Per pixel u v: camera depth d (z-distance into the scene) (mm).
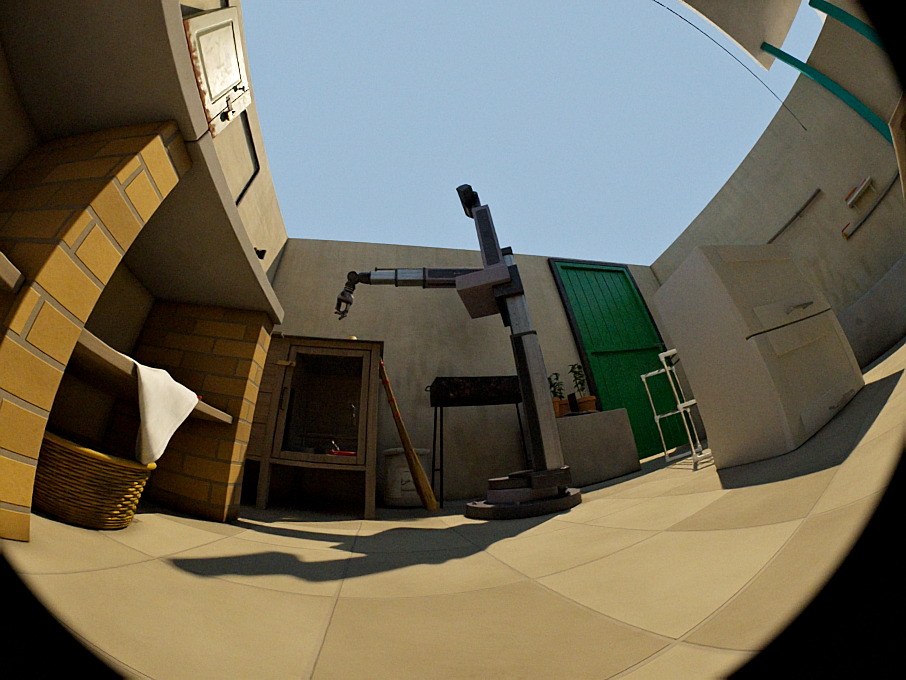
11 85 216
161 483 569
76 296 254
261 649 121
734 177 1989
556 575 306
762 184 1693
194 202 592
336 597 271
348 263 2525
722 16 1247
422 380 1976
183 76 383
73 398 497
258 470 1428
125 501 298
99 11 224
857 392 367
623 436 1457
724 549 183
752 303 677
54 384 201
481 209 1775
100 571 123
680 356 920
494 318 2384
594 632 139
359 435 1146
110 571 136
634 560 276
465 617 221
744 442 558
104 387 540
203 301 944
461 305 2420
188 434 685
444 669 124
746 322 632
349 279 1659
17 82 224
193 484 600
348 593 289
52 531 126
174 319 904
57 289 221
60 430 348
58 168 307
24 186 267
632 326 2514
